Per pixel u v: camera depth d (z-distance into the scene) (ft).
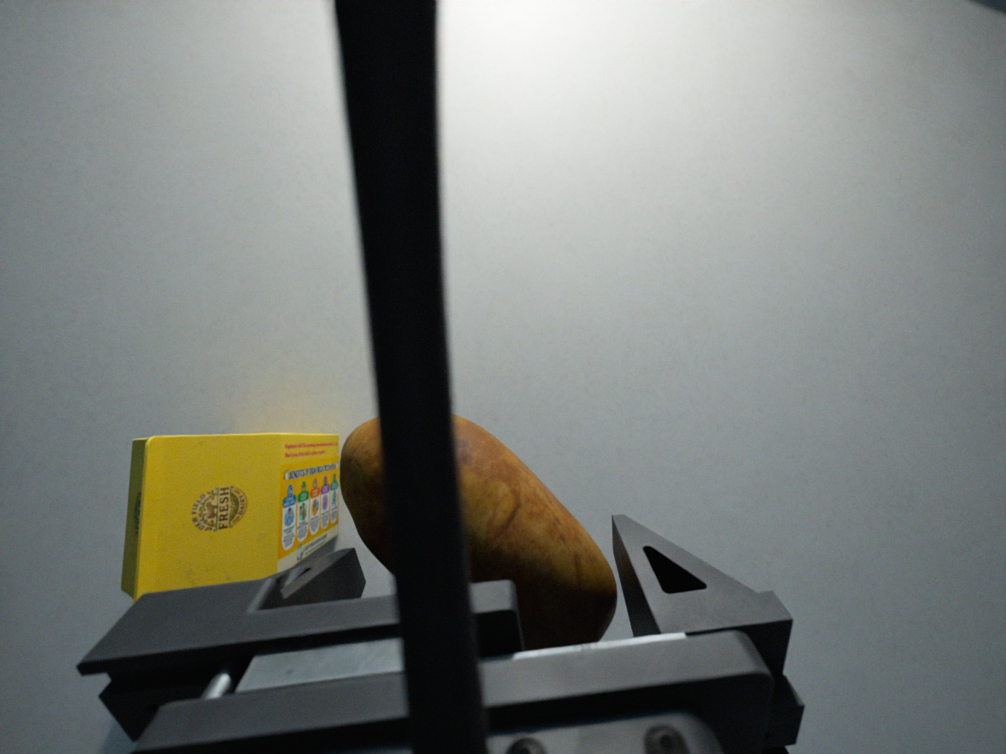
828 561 1.198
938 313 1.351
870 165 1.406
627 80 1.360
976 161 1.453
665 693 0.218
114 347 1.091
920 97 1.468
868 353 1.305
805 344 1.288
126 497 1.044
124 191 1.150
